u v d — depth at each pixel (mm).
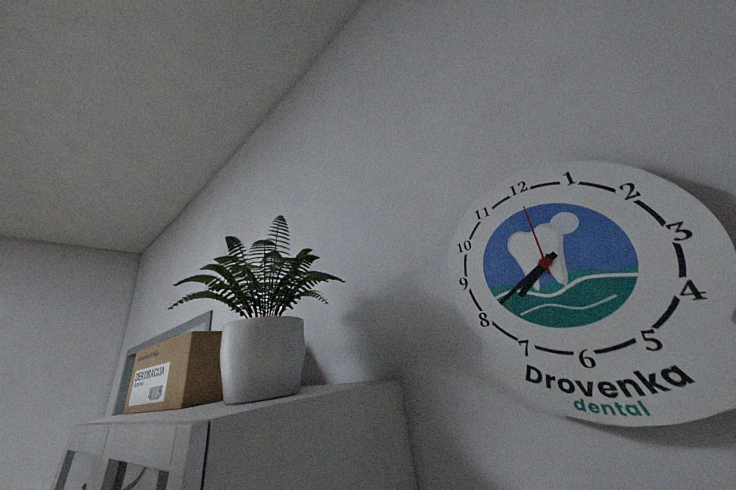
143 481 789
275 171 1168
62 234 2116
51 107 1227
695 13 421
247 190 1319
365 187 783
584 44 495
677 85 413
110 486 492
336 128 934
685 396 335
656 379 348
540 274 434
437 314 567
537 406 436
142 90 1177
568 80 498
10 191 1667
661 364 348
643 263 371
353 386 536
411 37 778
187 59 1081
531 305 437
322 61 1080
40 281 2104
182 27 992
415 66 746
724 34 400
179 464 329
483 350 470
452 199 595
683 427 352
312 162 992
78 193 1721
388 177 732
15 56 1059
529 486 428
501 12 611
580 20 508
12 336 1958
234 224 1341
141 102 1223
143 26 985
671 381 342
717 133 381
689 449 348
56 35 1004
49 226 2009
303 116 1099
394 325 630
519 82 553
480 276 495
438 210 612
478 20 645
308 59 1115
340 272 783
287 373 504
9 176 1564
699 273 343
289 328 527
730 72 388
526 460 434
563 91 499
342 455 445
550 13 544
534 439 432
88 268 2279
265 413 387
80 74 1114
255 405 419
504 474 449
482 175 562
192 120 1319
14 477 1826
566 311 409
